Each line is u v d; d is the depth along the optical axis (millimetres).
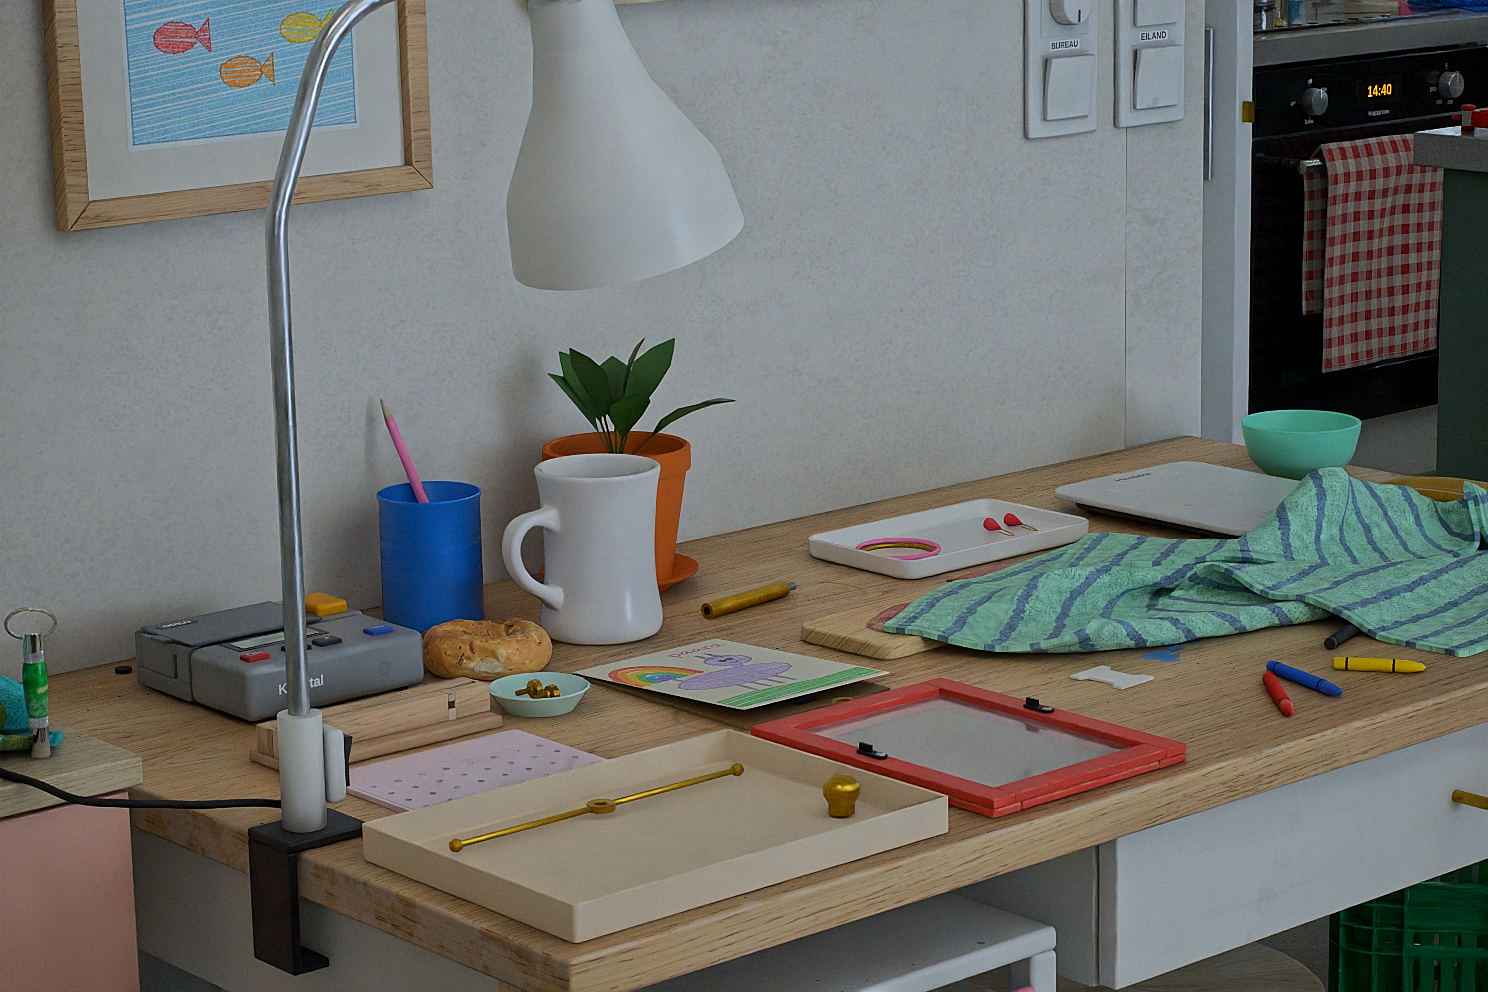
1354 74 5476
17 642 2354
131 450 2390
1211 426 3369
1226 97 3294
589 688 2310
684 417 2715
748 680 2284
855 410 2835
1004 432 2953
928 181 2850
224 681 2245
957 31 2845
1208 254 3335
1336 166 5373
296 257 2455
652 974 1834
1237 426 3367
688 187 2035
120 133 2335
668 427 2706
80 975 2035
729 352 2736
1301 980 2619
